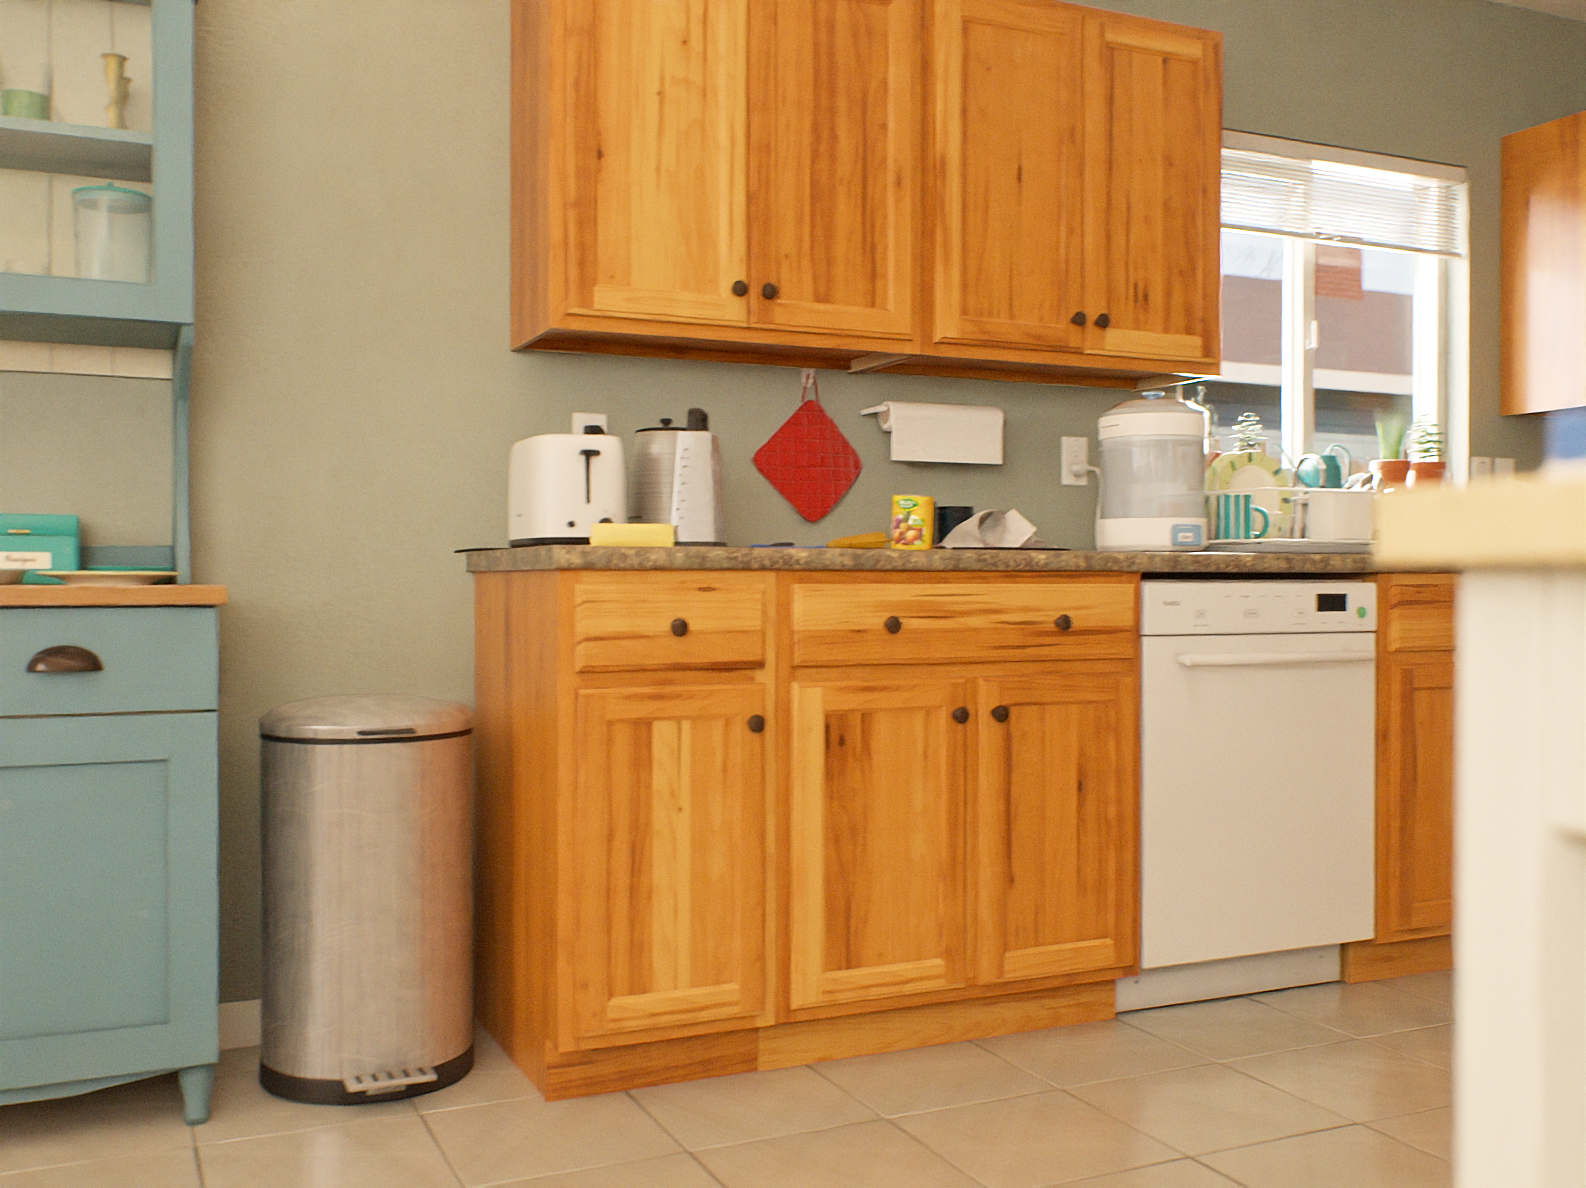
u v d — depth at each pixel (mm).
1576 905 694
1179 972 3063
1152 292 3267
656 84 2789
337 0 2856
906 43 3001
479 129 2970
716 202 2840
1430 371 4174
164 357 2716
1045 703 2788
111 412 2697
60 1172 2196
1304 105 3857
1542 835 684
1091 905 2840
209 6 2761
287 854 2496
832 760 2610
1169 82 3283
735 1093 2536
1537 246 4045
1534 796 684
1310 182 3886
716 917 2521
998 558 2735
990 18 3082
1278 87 3821
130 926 2322
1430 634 3194
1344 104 3914
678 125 2808
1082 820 2830
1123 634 2858
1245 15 3775
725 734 2526
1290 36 3836
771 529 3239
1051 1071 2652
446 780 2563
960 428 3302
